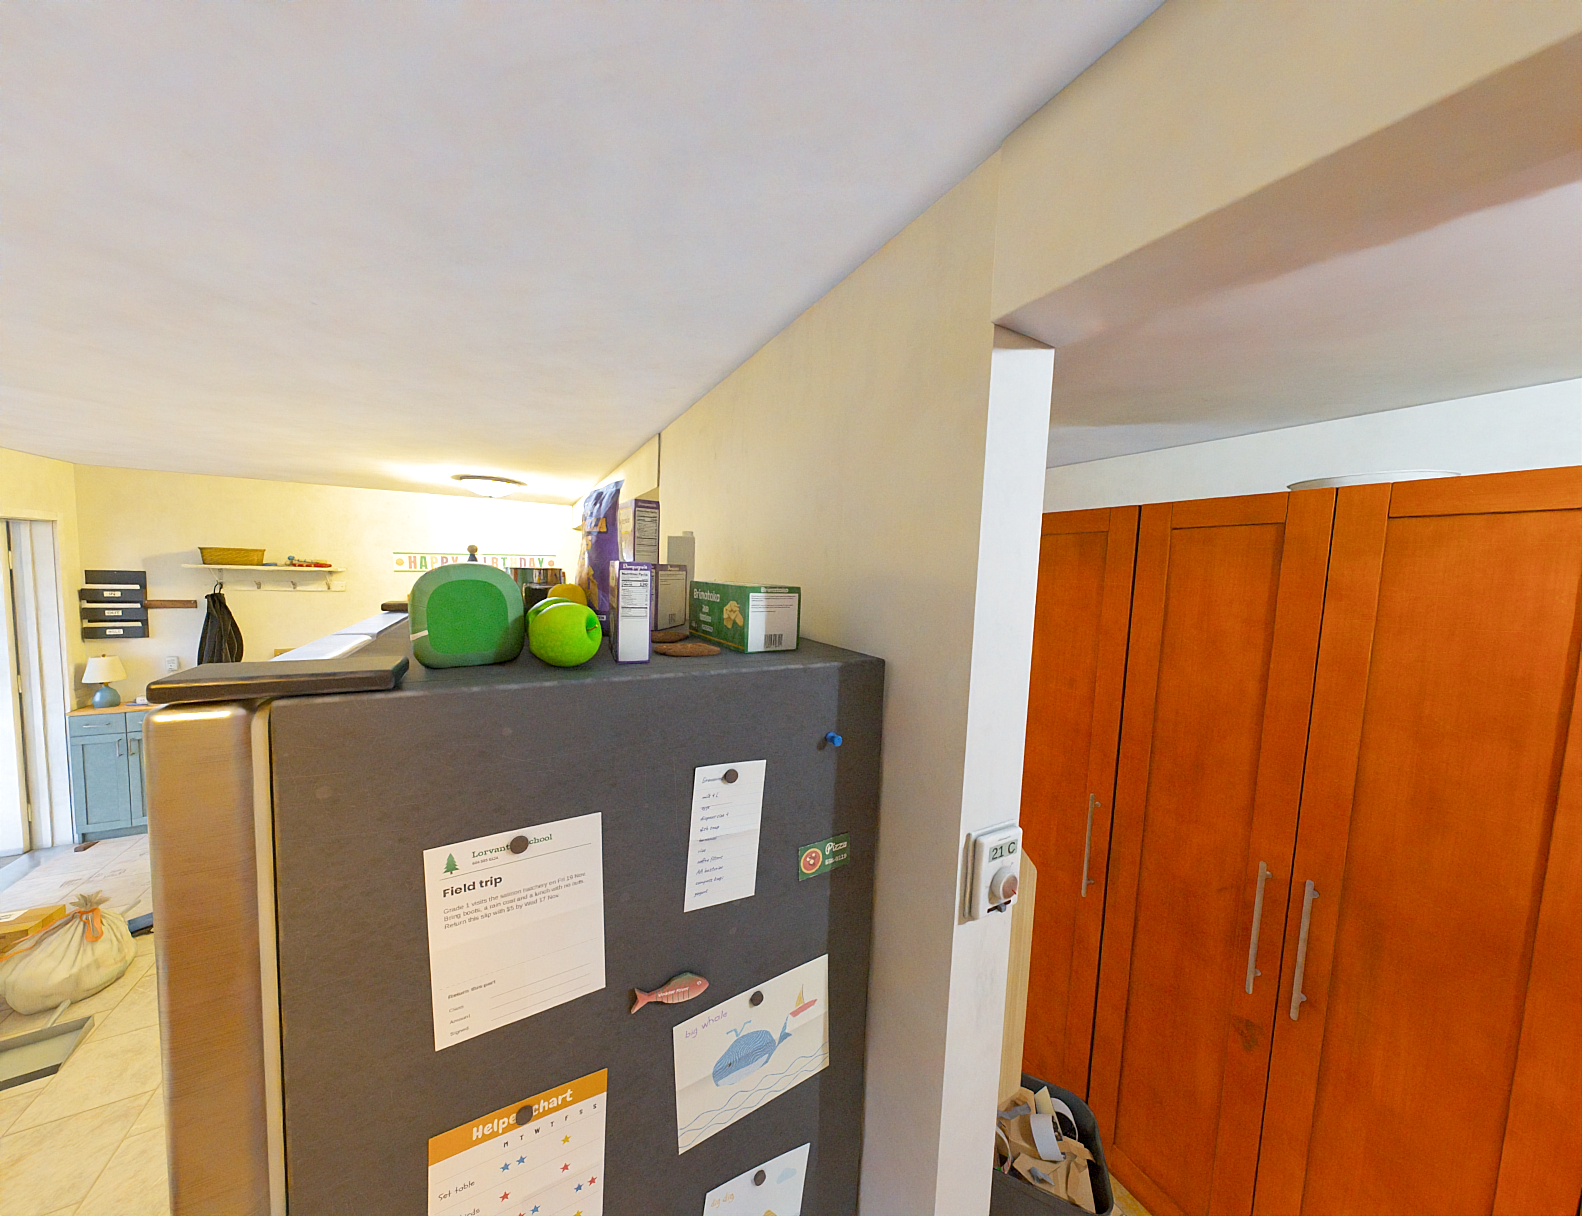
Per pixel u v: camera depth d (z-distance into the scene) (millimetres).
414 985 496
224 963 428
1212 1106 1282
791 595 781
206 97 562
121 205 745
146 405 1786
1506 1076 904
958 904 656
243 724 424
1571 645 848
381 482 3457
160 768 401
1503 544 906
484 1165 540
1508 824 902
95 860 2955
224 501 3441
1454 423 1312
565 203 708
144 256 873
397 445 2288
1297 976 1109
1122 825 1462
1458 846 949
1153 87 443
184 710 407
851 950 763
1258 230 425
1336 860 1084
